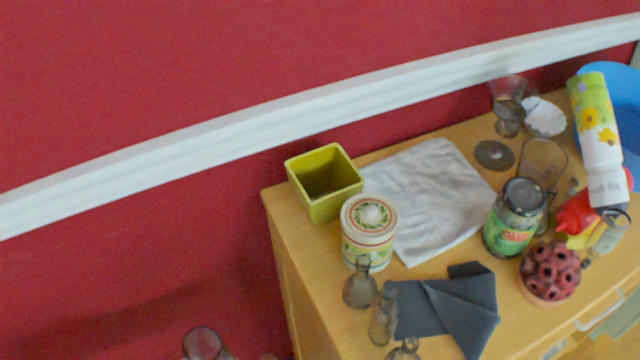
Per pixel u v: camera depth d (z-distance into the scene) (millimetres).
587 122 591
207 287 935
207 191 740
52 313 799
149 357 1065
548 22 772
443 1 650
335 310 635
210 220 793
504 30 743
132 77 545
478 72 762
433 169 789
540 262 607
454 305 610
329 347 679
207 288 938
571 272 577
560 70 896
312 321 794
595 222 660
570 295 590
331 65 660
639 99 828
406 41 680
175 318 976
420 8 644
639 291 1151
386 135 818
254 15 555
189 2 507
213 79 598
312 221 693
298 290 823
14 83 474
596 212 588
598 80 585
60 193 589
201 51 561
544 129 851
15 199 565
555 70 888
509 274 654
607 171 570
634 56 963
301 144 750
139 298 873
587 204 617
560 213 631
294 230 725
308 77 659
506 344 582
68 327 851
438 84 743
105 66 518
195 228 792
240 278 958
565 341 1309
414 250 686
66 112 536
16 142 529
